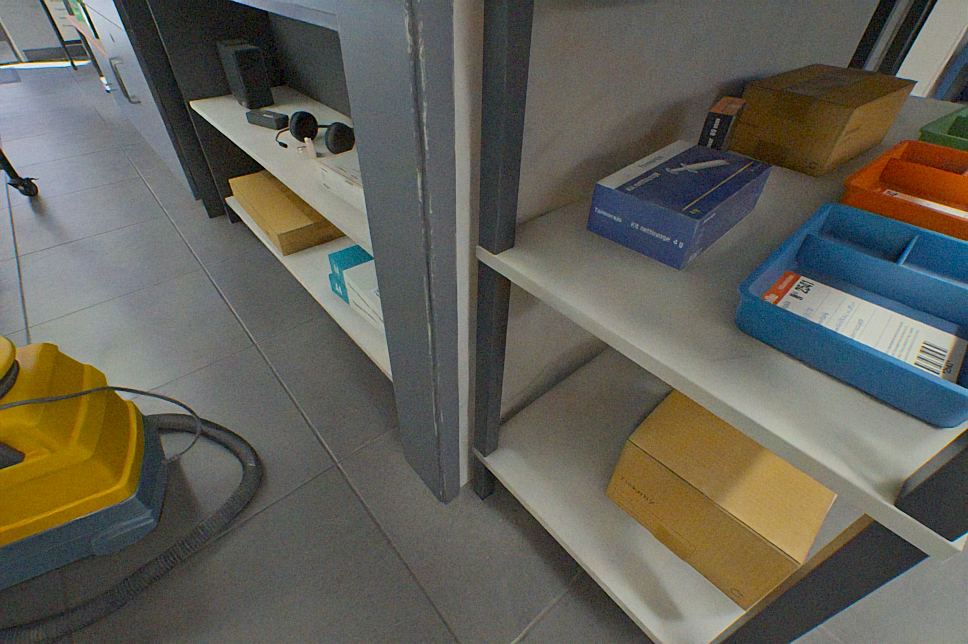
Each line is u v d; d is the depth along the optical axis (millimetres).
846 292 447
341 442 953
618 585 612
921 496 269
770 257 423
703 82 699
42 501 664
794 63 889
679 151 576
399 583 749
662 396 861
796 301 432
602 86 549
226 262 1463
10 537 667
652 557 640
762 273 404
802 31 838
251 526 819
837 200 607
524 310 697
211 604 724
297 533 810
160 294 1333
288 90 1484
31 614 712
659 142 705
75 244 1540
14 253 1495
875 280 441
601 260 493
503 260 492
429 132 409
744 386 358
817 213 490
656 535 655
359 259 1114
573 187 616
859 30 1034
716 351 387
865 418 335
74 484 672
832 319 412
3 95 2884
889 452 313
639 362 397
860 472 301
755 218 567
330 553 784
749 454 595
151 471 792
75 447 641
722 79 734
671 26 577
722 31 661
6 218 1673
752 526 524
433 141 416
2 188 1864
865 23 1036
